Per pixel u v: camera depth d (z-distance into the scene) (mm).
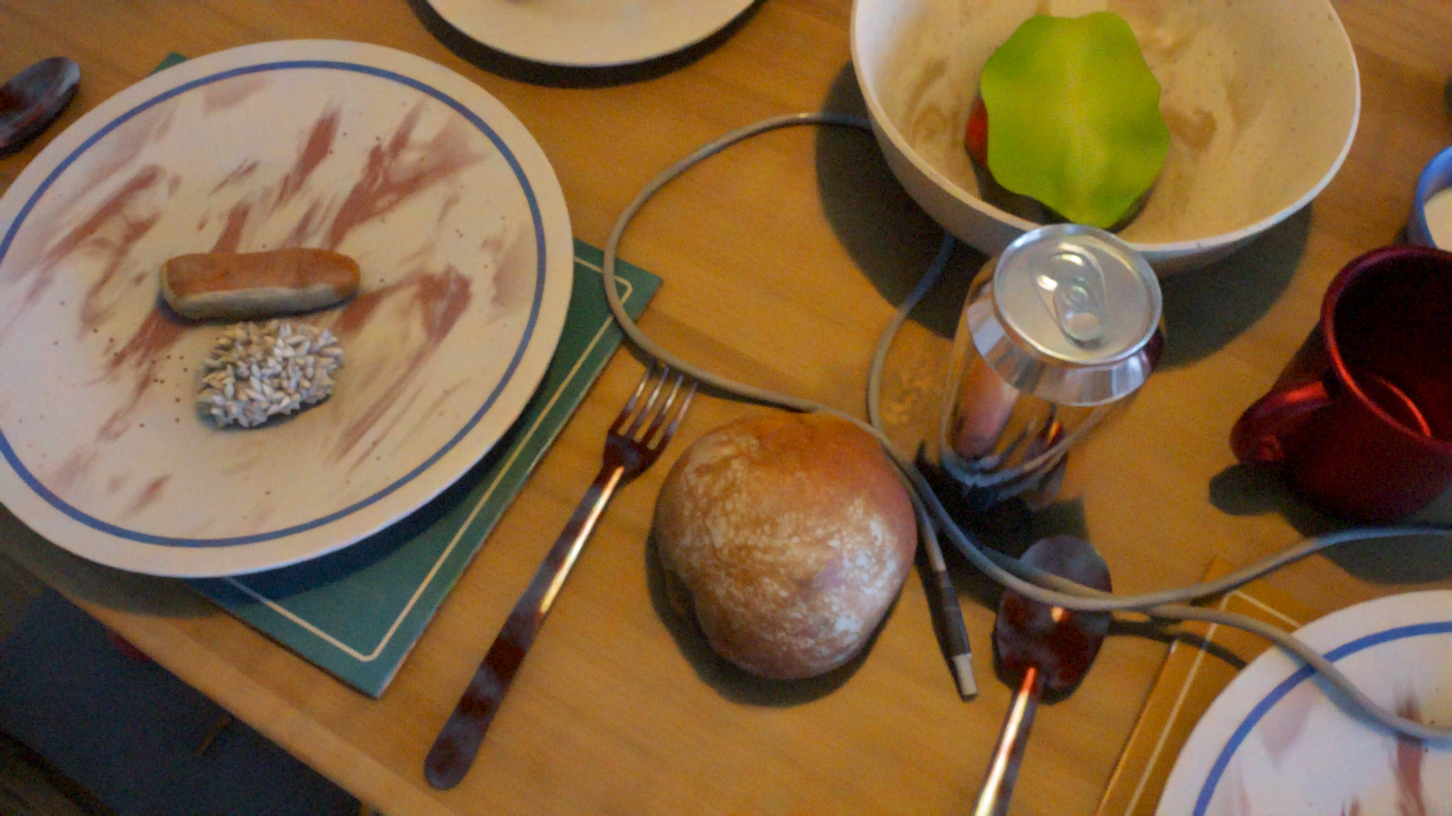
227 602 473
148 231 549
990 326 396
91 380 510
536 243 528
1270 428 450
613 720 455
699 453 452
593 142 587
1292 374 479
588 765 447
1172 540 487
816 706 457
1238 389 520
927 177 479
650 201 570
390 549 483
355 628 468
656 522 463
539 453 503
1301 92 533
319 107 573
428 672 464
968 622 472
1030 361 388
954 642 457
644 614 474
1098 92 555
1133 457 505
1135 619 472
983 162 560
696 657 466
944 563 483
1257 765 423
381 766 447
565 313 507
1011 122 547
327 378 498
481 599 478
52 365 509
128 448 492
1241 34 564
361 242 545
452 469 473
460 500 493
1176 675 457
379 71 575
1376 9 628
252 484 482
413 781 445
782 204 569
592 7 619
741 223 564
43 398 499
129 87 569
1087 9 593
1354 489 466
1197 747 421
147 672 762
